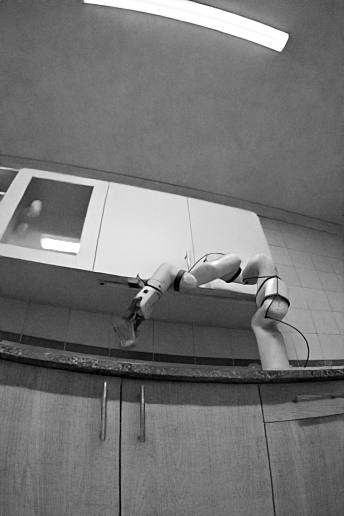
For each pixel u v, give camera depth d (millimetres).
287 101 2012
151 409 796
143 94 1978
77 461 634
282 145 2286
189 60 1801
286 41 1616
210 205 2009
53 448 641
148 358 1530
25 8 1426
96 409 755
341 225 2920
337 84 1880
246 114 2100
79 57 1744
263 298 1266
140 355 1530
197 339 1686
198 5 1467
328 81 1870
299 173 2477
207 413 825
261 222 2655
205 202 2018
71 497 555
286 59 1772
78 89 1919
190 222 1831
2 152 2233
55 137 2183
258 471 714
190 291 1527
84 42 1667
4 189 1870
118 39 1671
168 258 1582
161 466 678
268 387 934
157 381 864
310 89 1929
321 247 2665
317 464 752
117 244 1554
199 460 713
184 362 1565
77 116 2072
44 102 1966
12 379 741
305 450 786
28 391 733
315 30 1587
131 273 1451
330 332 1974
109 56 1757
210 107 2062
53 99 1957
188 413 813
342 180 2521
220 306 1634
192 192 2599
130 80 1896
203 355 1623
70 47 1684
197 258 1637
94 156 2327
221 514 597
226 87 1948
